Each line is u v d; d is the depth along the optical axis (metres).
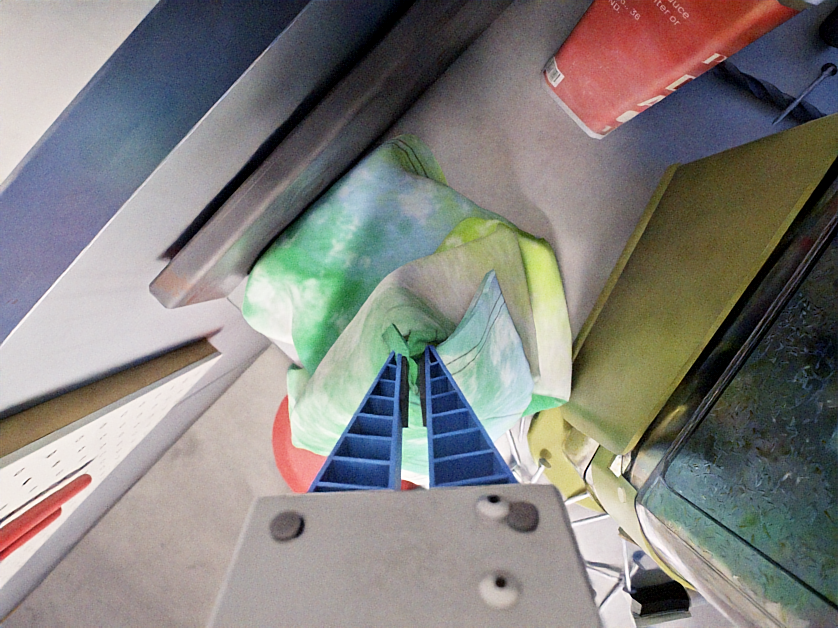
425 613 0.074
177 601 1.344
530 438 0.330
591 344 0.308
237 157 0.241
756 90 0.307
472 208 0.303
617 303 0.300
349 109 0.237
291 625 0.073
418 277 0.260
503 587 0.075
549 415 0.327
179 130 0.183
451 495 0.094
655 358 0.233
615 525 0.348
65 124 0.135
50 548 0.888
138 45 0.134
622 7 0.202
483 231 0.282
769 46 0.309
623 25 0.210
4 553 0.335
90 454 0.380
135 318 0.305
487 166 0.318
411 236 0.301
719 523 0.158
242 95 0.199
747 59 0.310
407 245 0.303
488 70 0.311
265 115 0.229
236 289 0.327
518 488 0.094
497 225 0.276
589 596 0.074
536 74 0.311
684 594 0.335
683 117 0.314
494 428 0.280
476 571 0.079
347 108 0.237
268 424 1.281
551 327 0.303
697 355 0.208
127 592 1.341
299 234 0.291
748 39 0.170
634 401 0.233
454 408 0.160
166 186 0.208
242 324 0.648
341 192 0.294
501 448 0.341
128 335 0.319
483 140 0.316
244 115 0.213
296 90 0.234
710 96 0.313
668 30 0.192
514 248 0.270
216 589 1.339
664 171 0.318
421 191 0.294
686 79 0.211
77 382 0.311
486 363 0.209
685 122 0.315
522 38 0.308
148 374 0.393
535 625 0.071
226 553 1.326
